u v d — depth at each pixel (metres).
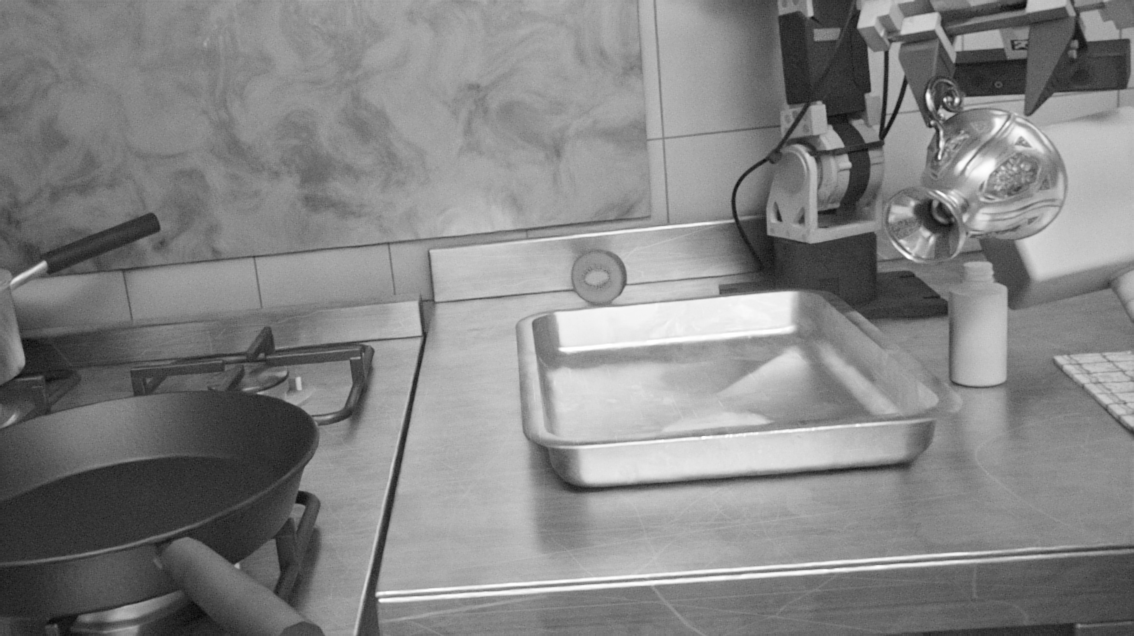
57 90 1.214
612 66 1.162
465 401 0.901
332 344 1.197
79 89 1.212
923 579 0.585
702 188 1.190
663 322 0.968
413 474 0.768
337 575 0.685
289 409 0.734
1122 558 0.574
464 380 0.954
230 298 1.261
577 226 1.210
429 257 1.216
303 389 1.044
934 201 0.727
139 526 0.674
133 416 0.790
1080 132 0.854
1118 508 0.607
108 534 0.668
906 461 0.684
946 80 0.748
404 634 0.617
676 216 1.199
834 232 1.003
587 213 1.201
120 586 0.572
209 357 1.142
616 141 1.181
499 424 0.842
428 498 0.726
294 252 1.242
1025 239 0.834
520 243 1.204
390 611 0.614
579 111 1.176
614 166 1.187
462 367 0.990
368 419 0.953
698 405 0.828
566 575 0.606
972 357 0.797
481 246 1.208
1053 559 0.577
